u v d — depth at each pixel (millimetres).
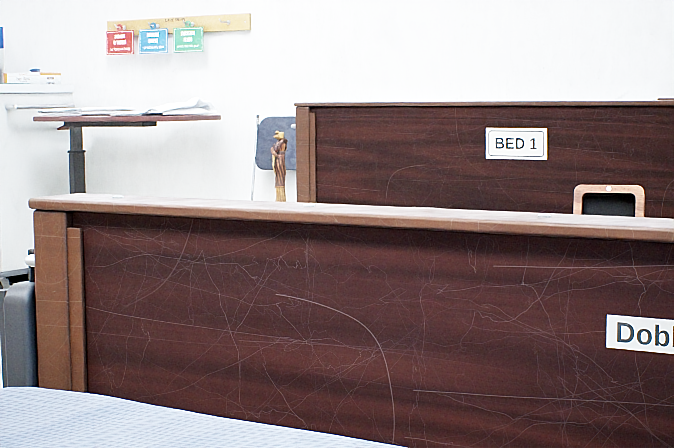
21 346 924
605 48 4518
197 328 853
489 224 723
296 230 804
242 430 733
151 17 5585
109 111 5447
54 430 738
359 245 781
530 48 4668
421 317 762
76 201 889
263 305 823
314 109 2469
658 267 683
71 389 913
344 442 707
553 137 2216
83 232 900
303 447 696
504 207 2276
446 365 756
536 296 722
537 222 709
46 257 911
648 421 693
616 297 697
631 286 692
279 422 824
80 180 5561
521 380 731
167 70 5564
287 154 5210
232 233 831
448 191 2332
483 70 4774
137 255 875
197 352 855
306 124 2473
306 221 789
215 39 5413
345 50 5081
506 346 735
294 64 5214
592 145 2180
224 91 5412
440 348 757
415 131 2357
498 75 4744
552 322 718
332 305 795
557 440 723
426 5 4875
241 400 839
